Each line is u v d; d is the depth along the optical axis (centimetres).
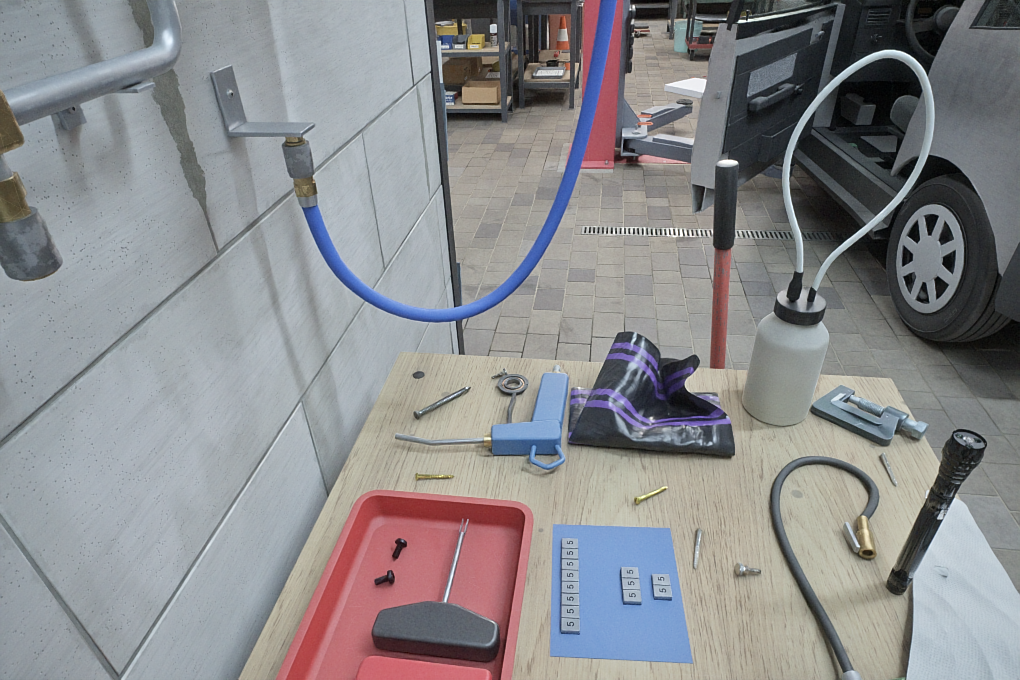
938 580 53.2
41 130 35.2
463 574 56.2
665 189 364.4
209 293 51.1
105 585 41.7
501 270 288.8
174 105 45.5
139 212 42.9
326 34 69.6
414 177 104.1
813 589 54.0
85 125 38.2
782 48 261.7
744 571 55.1
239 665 58.5
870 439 68.5
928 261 220.4
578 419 70.2
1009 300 185.8
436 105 113.5
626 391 70.0
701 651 49.9
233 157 53.5
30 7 34.2
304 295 67.7
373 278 87.9
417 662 47.3
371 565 57.3
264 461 61.0
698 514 61.1
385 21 87.2
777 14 267.7
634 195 358.5
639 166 397.9
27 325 34.9
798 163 330.1
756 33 240.9
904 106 268.3
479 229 326.9
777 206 338.6
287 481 65.9
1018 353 223.8
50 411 36.7
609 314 254.4
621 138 398.6
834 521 59.9
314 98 67.6
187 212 47.8
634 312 255.0
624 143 405.0
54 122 36.0
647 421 70.4
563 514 61.7
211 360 51.9
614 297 265.4
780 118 287.6
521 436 67.3
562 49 652.4
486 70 558.3
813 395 75.2
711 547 57.9
